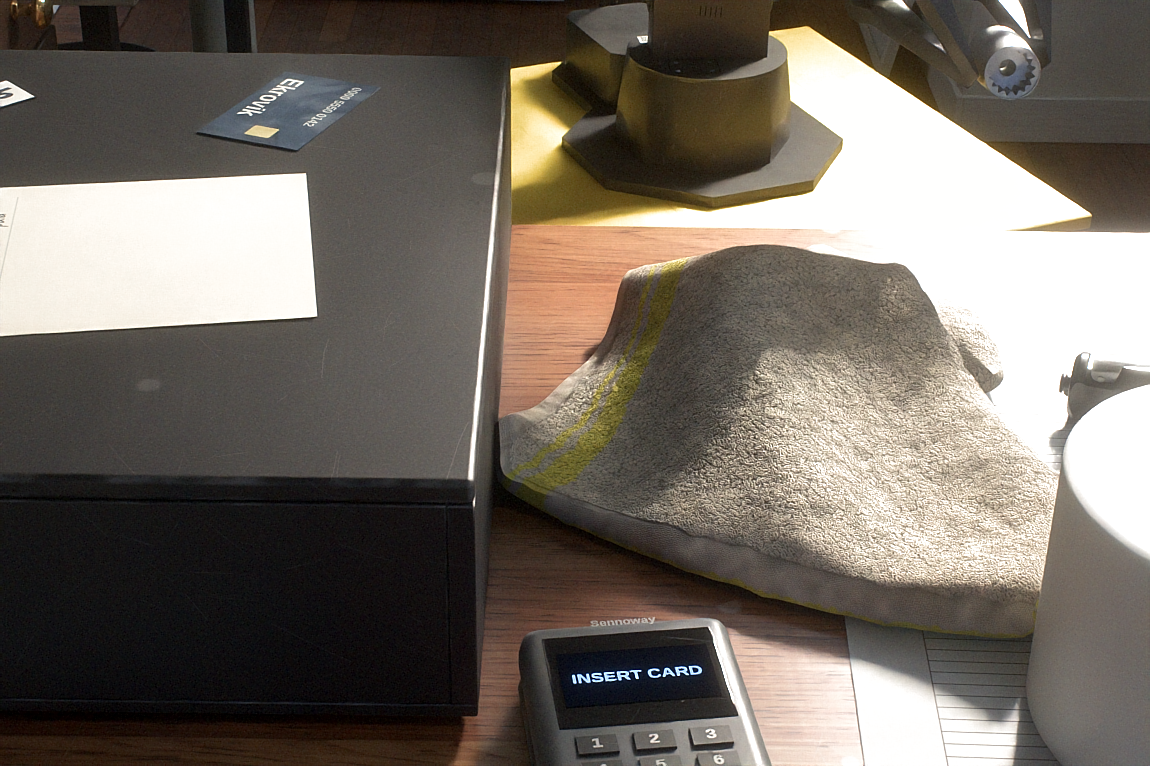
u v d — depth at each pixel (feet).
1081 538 2.259
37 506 2.274
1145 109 11.556
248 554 2.306
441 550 2.302
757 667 2.547
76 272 2.688
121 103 3.213
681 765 2.220
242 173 2.981
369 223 2.837
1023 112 11.570
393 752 2.397
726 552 2.680
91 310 2.595
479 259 2.742
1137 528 2.209
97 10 6.322
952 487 2.781
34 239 2.774
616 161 4.987
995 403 3.126
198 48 9.458
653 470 2.845
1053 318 3.374
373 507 2.273
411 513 2.277
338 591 2.332
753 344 2.932
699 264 3.147
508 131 3.336
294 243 2.769
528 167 5.021
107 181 2.951
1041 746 2.418
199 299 2.624
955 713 2.470
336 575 2.320
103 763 2.374
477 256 2.750
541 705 2.320
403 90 3.275
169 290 2.645
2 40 5.558
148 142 3.078
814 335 2.996
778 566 2.653
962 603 2.570
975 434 2.845
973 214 4.811
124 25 13.186
